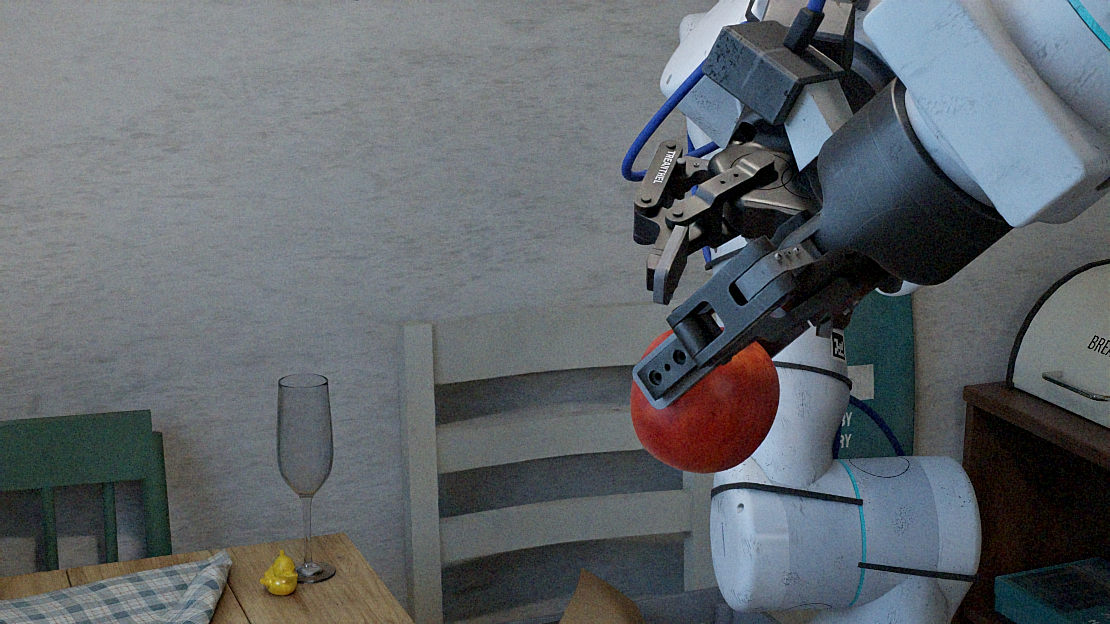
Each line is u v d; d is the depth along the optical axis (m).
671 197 0.907
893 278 0.850
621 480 2.326
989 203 0.673
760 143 0.912
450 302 2.175
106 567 1.907
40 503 2.040
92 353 2.022
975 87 0.616
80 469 1.974
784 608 1.413
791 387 1.414
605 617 2.020
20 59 1.916
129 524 2.086
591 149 2.199
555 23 2.142
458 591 2.273
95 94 1.955
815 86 0.719
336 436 2.160
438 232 2.148
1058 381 2.302
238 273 2.065
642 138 1.080
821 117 0.714
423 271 2.152
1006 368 2.524
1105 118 0.619
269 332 2.096
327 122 2.063
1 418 2.000
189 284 2.046
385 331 2.152
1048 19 0.612
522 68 2.139
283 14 2.014
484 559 2.277
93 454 1.974
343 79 2.058
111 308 2.018
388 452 2.191
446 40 2.095
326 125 2.064
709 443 0.760
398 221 2.125
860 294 0.746
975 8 0.618
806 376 1.416
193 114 2.002
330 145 2.071
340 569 1.910
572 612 2.011
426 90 2.100
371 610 1.808
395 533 2.220
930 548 1.397
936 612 1.418
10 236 1.956
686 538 2.280
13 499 2.026
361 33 2.054
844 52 0.850
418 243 2.141
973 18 0.612
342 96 2.063
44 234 1.970
